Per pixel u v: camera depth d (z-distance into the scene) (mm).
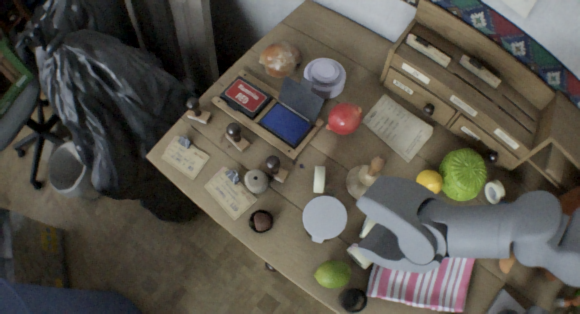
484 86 626
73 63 697
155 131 906
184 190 704
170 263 1352
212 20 1455
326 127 741
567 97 520
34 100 1201
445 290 574
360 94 779
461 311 537
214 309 1265
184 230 1412
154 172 1008
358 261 611
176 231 1411
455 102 642
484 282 578
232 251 1368
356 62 818
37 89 1226
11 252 952
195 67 1322
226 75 820
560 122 489
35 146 1488
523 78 580
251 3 1144
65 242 1393
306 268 627
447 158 650
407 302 571
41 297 707
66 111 715
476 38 609
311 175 705
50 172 1262
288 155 717
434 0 637
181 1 1028
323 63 759
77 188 1241
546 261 239
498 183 616
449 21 631
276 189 696
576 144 467
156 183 1080
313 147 730
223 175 711
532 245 249
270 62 775
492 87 629
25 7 1908
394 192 387
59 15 822
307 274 622
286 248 645
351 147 725
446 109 673
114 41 770
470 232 308
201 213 1441
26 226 1118
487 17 563
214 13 1386
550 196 255
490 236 289
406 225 347
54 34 649
